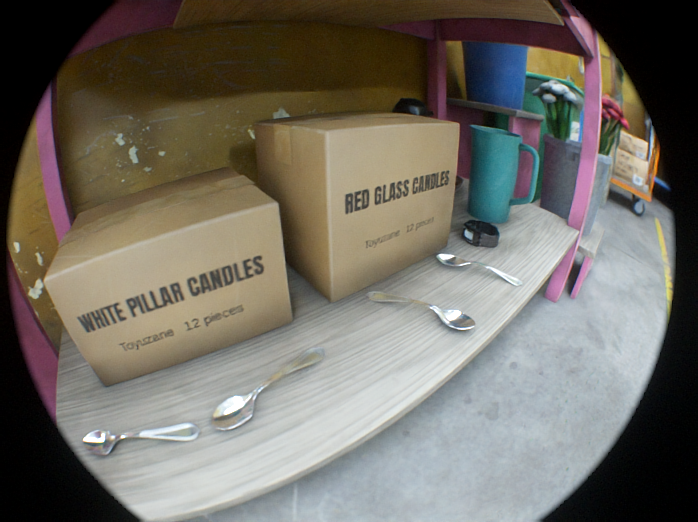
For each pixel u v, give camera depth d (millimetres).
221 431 228
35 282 401
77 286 196
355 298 403
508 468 332
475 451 378
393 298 389
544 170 731
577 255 891
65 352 269
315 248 382
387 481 353
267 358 313
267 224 292
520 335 599
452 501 304
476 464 355
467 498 303
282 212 432
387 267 431
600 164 552
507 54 661
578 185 544
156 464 180
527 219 623
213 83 528
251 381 284
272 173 423
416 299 397
